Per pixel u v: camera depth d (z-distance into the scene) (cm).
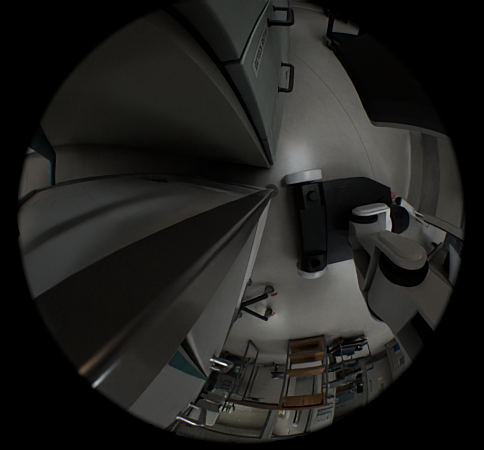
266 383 110.9
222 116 12.8
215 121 14.6
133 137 19.8
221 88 7.3
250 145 25.6
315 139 59.1
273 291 86.7
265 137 23.3
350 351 61.5
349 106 42.8
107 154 22.1
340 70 31.1
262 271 90.5
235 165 77.1
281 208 75.8
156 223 6.1
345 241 53.0
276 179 72.4
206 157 59.7
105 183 14.8
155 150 41.2
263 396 76.6
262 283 93.4
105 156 21.6
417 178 30.1
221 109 10.9
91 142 13.7
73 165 11.4
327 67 34.5
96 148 17.3
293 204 66.1
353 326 78.2
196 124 16.0
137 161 34.9
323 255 54.6
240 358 165.0
